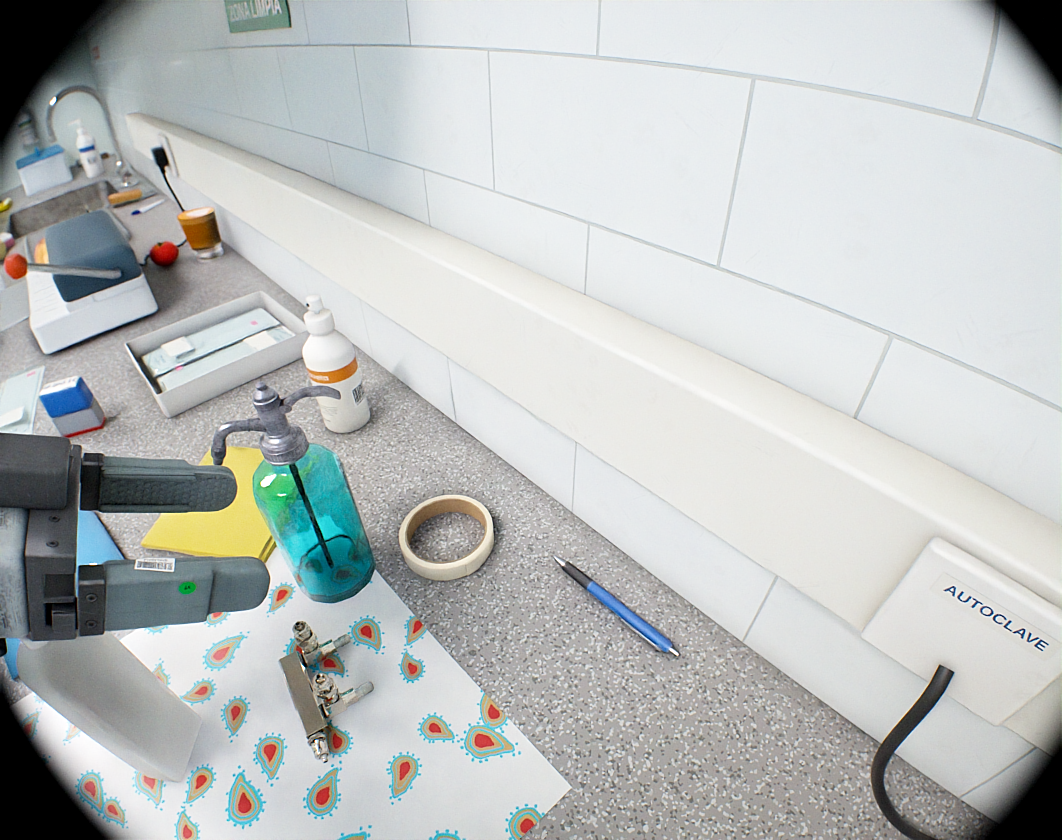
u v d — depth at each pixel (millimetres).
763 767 360
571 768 362
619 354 328
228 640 429
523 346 399
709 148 271
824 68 214
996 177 186
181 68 874
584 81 306
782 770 357
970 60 172
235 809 329
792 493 279
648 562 486
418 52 399
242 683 401
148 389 710
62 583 200
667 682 412
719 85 251
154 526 511
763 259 278
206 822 319
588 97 310
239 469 578
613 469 461
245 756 358
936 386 240
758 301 292
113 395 699
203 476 296
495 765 363
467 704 397
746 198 270
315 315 562
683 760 366
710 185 281
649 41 266
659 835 328
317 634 438
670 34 256
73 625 196
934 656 242
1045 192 174
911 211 216
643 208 319
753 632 421
